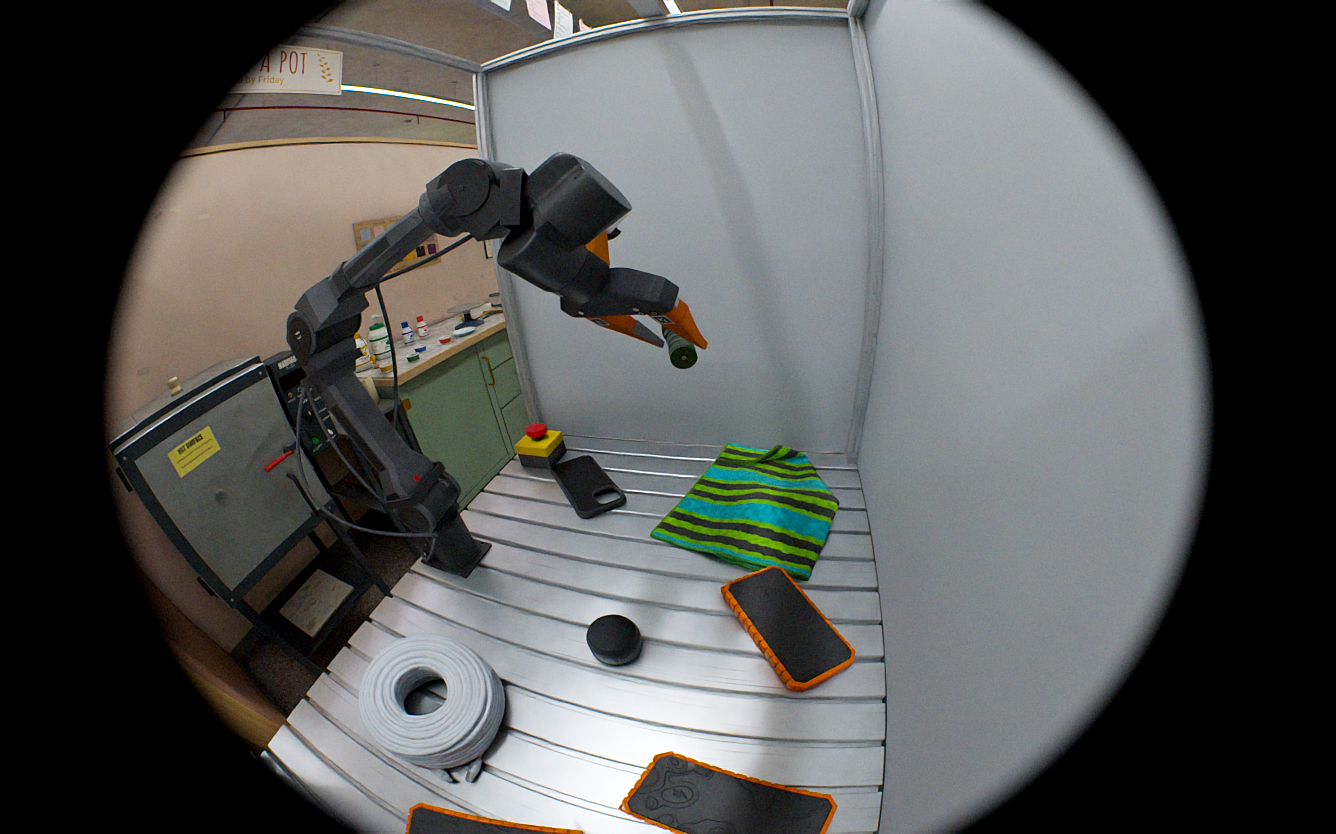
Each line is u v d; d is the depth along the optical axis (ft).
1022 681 0.395
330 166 4.171
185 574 2.419
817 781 0.751
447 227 0.919
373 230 5.430
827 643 1.186
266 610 3.255
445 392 5.563
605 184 0.878
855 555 1.636
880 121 1.319
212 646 2.255
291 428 2.868
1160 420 0.244
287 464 2.809
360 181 4.859
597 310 1.259
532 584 1.644
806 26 1.177
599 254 1.134
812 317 2.024
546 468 2.476
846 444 2.336
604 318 1.374
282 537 2.665
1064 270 0.441
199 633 2.193
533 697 1.129
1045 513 0.499
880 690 1.014
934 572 0.950
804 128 1.516
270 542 2.519
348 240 5.013
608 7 6.696
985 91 0.488
